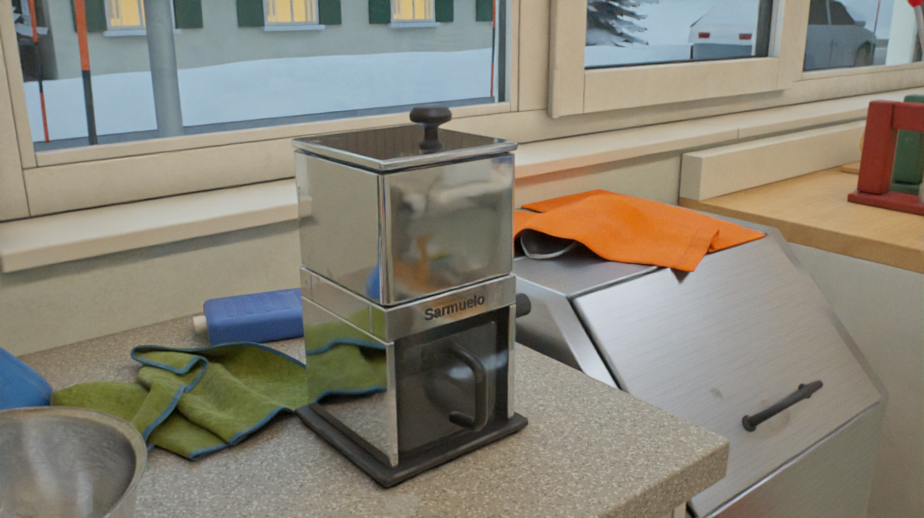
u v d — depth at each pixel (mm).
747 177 1671
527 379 829
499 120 1441
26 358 883
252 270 1055
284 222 1069
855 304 1365
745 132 1695
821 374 1050
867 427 1073
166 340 931
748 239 1133
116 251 921
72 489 564
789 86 1999
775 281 1112
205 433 714
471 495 632
